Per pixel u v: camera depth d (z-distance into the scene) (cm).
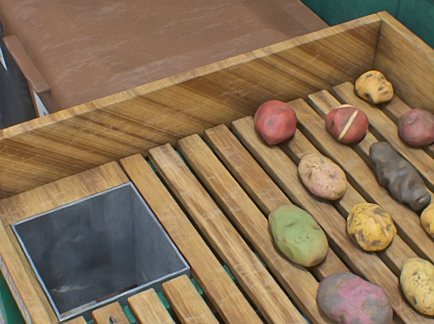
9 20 150.3
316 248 108.9
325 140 131.1
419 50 131.5
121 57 137.8
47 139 117.3
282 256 113.4
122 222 127.6
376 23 137.3
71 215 120.9
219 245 114.6
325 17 161.8
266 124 126.6
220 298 107.9
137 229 127.4
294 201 123.0
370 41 139.5
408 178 119.6
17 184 119.8
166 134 128.9
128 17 146.6
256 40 143.1
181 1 150.9
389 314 101.3
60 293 131.0
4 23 153.9
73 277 130.1
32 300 101.2
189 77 124.0
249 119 134.4
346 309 101.5
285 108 128.6
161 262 121.6
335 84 142.1
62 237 122.9
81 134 120.0
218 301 107.5
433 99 132.4
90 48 139.6
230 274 113.6
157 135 128.1
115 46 140.1
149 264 128.0
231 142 130.2
